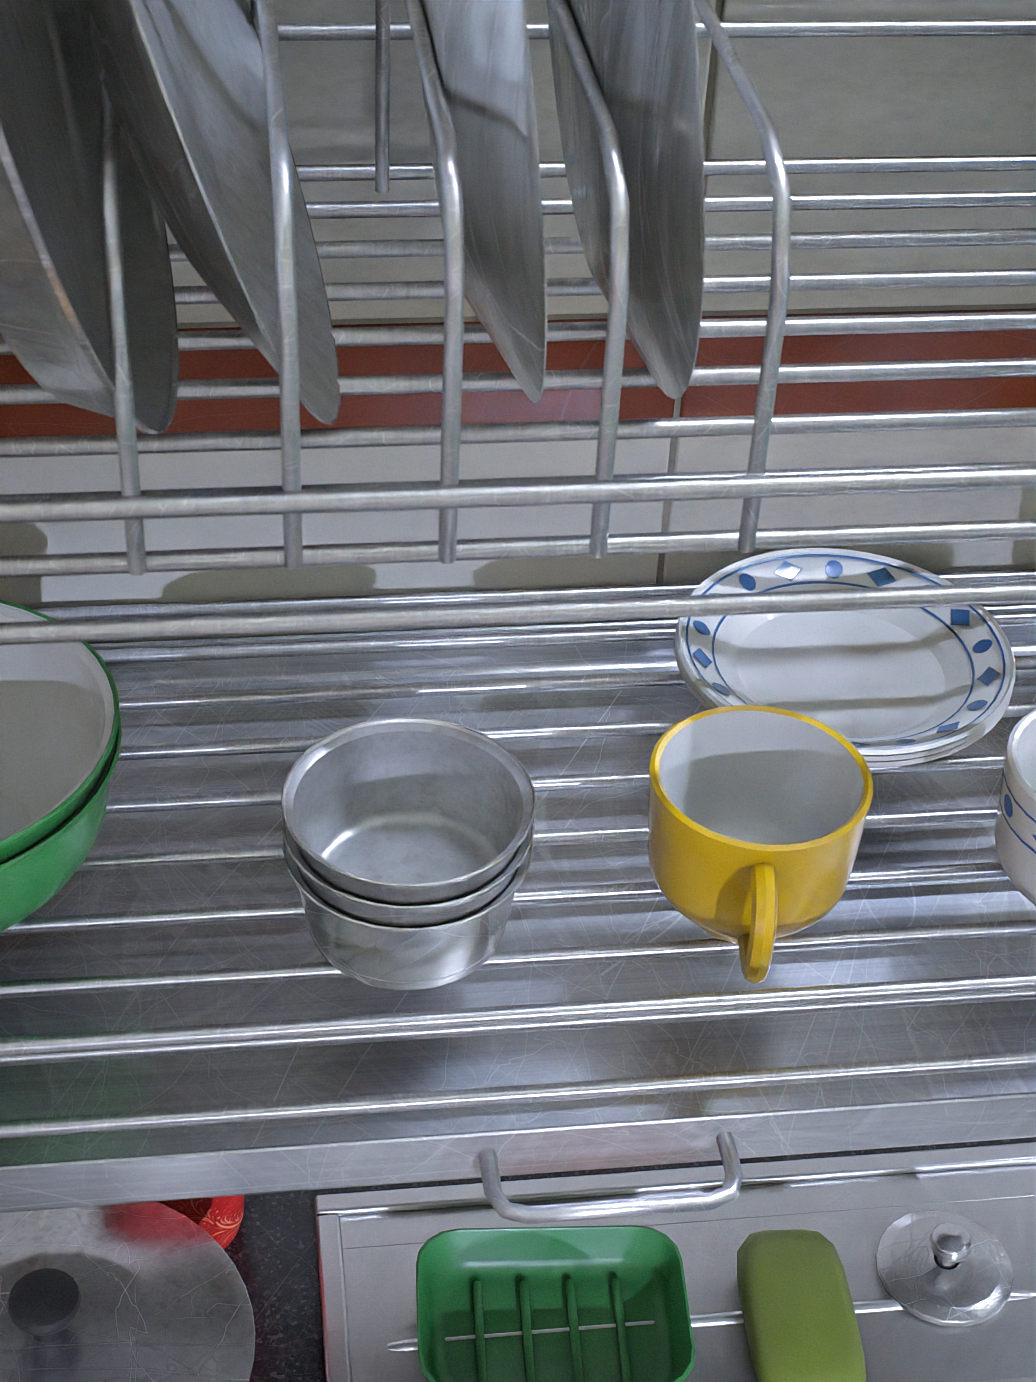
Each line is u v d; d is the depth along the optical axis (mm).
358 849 752
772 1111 716
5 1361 879
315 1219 1047
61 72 708
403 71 774
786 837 776
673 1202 694
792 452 898
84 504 537
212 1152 693
